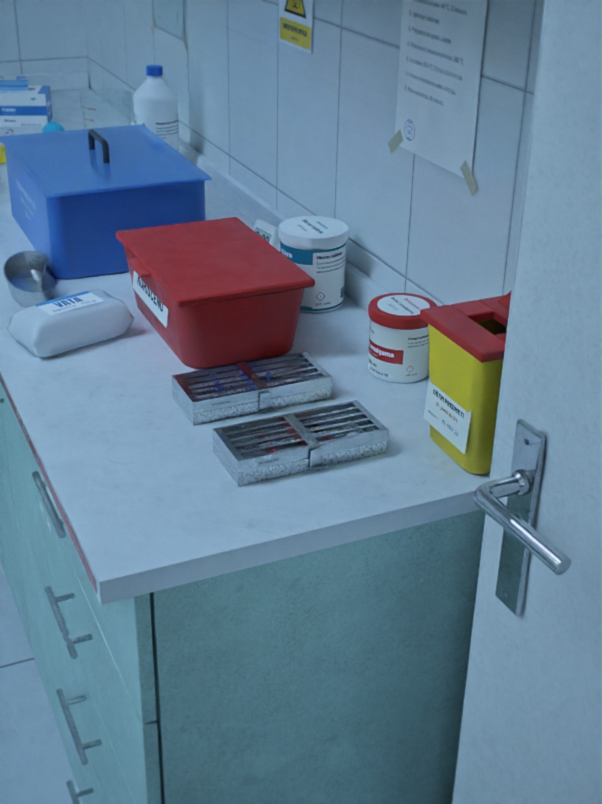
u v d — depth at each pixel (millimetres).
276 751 1356
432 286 1587
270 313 1553
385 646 1356
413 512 1262
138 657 1200
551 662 1066
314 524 1219
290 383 1454
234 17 2102
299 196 1968
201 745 1297
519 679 1125
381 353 1523
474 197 1444
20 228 2098
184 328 1521
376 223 1713
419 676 1407
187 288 1512
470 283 1491
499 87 1349
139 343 1639
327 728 1377
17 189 2040
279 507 1249
